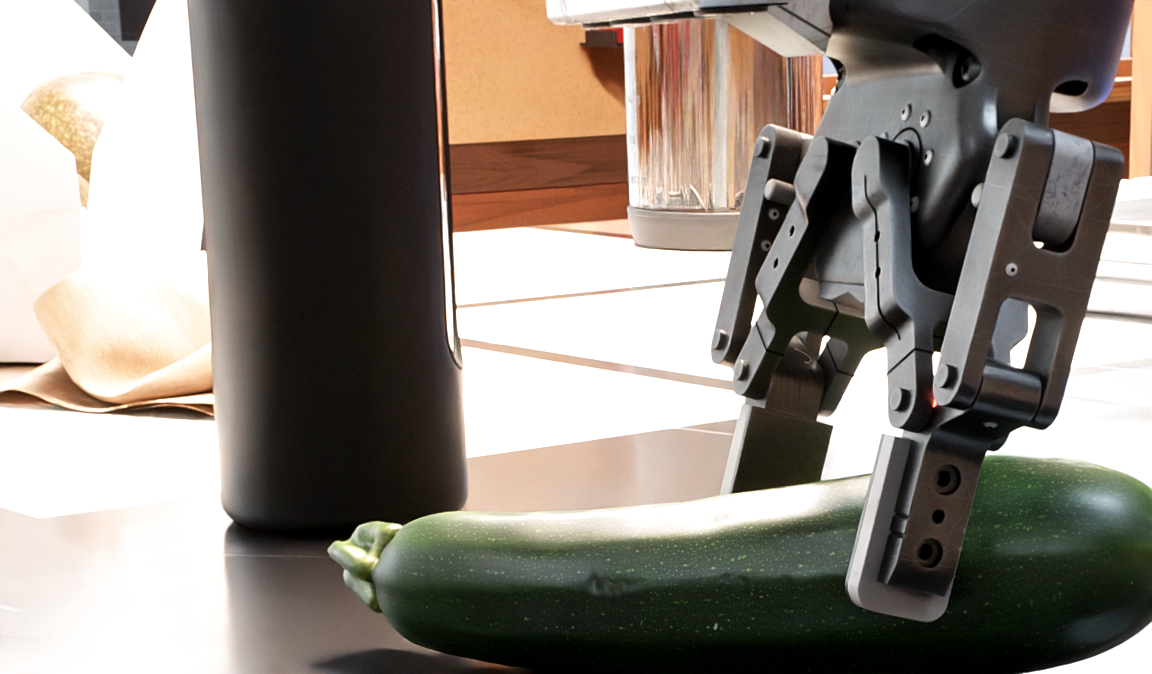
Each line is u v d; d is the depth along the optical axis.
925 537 0.583
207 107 0.791
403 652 0.671
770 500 0.624
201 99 0.793
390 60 0.782
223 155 0.789
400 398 0.803
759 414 0.655
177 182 1.247
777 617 0.615
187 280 1.108
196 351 1.101
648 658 0.632
